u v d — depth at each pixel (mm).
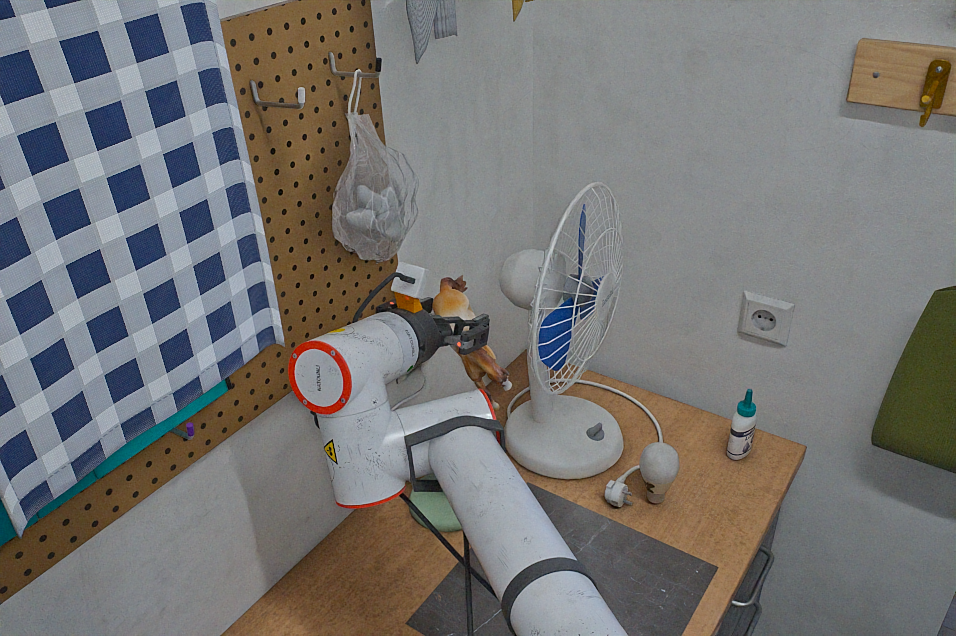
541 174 1441
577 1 1248
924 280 1145
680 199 1306
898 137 1077
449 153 1222
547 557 676
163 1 433
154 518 941
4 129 387
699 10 1149
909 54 1009
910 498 1320
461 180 1269
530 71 1347
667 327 1439
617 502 1235
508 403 1479
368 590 1143
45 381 436
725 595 1109
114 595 924
